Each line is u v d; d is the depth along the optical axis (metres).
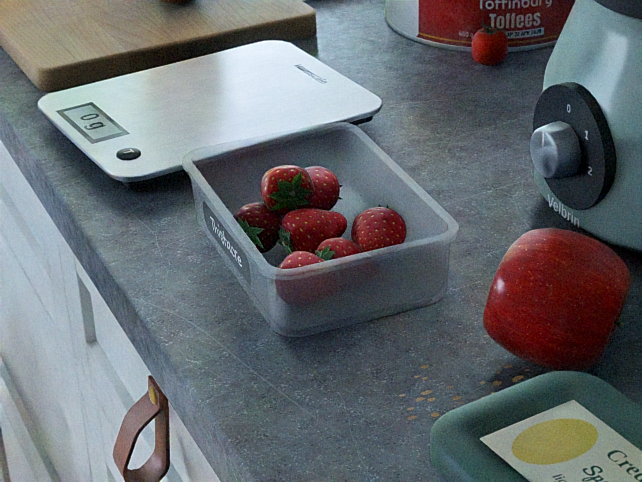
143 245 0.924
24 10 1.253
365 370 0.792
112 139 1.021
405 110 1.094
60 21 1.226
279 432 0.745
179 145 1.009
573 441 0.637
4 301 1.520
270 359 0.804
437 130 1.061
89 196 0.986
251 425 0.751
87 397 1.155
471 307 0.845
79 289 1.085
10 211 1.301
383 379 0.784
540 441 0.638
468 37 1.188
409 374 0.787
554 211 0.945
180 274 0.890
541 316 0.743
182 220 0.952
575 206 0.895
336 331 0.827
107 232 0.940
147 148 1.006
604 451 0.630
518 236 0.918
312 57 1.144
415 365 0.795
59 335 1.210
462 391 0.772
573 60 0.880
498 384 0.775
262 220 0.885
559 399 0.665
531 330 0.748
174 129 1.033
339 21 1.265
